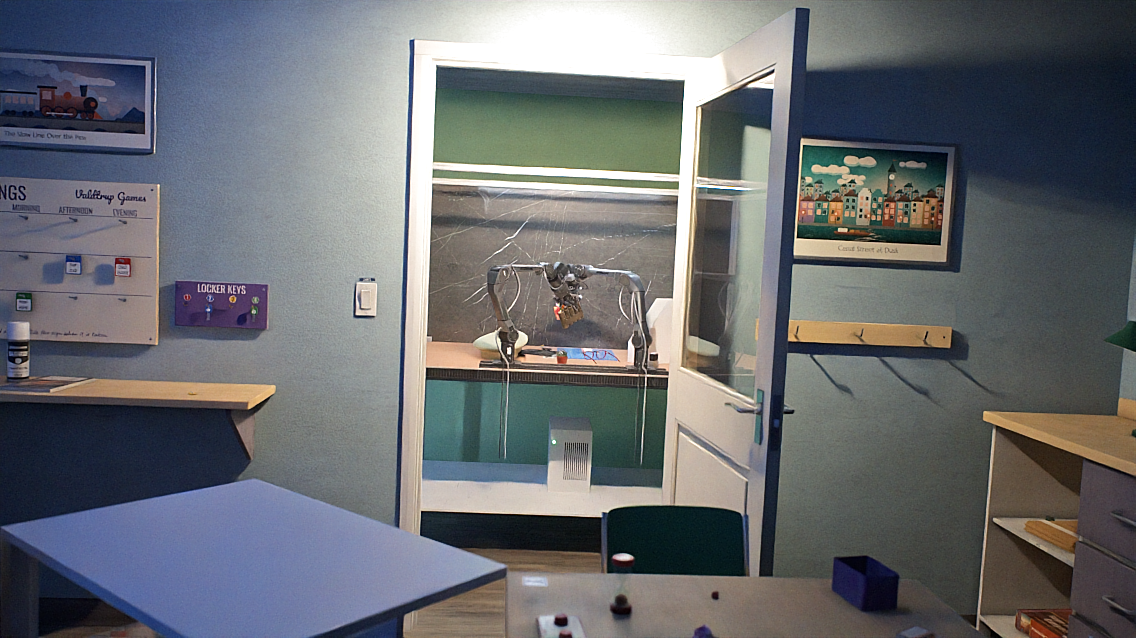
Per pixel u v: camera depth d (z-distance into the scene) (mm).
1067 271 3400
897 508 3432
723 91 2833
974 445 3432
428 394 5150
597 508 4232
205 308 3162
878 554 3442
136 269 3150
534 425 5206
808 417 3379
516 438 5205
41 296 3136
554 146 7050
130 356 3194
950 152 3316
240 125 3154
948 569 3466
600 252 4986
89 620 3257
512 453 5211
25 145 3097
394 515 3305
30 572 1634
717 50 3244
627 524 2308
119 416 3209
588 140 7064
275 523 1725
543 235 4969
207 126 3147
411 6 3160
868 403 3390
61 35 3090
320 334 3233
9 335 3022
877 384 3386
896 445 3411
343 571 1493
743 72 2662
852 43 3274
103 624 3259
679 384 3187
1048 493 3417
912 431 3411
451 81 6914
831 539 3425
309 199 3191
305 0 3134
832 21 3263
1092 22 3327
